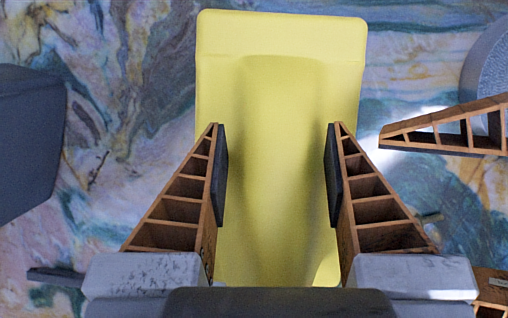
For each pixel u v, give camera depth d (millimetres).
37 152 410
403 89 396
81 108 449
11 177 382
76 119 453
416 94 395
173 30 411
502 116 122
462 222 424
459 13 371
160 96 432
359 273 104
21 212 420
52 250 507
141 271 105
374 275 103
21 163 390
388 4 377
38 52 438
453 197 418
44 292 528
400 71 392
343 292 76
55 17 424
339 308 70
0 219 389
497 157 401
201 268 110
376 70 394
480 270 156
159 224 120
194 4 401
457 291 99
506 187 408
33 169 413
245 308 70
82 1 416
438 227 429
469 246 430
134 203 473
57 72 441
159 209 127
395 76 394
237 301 72
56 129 431
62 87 426
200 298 74
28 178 410
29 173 408
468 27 373
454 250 434
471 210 419
